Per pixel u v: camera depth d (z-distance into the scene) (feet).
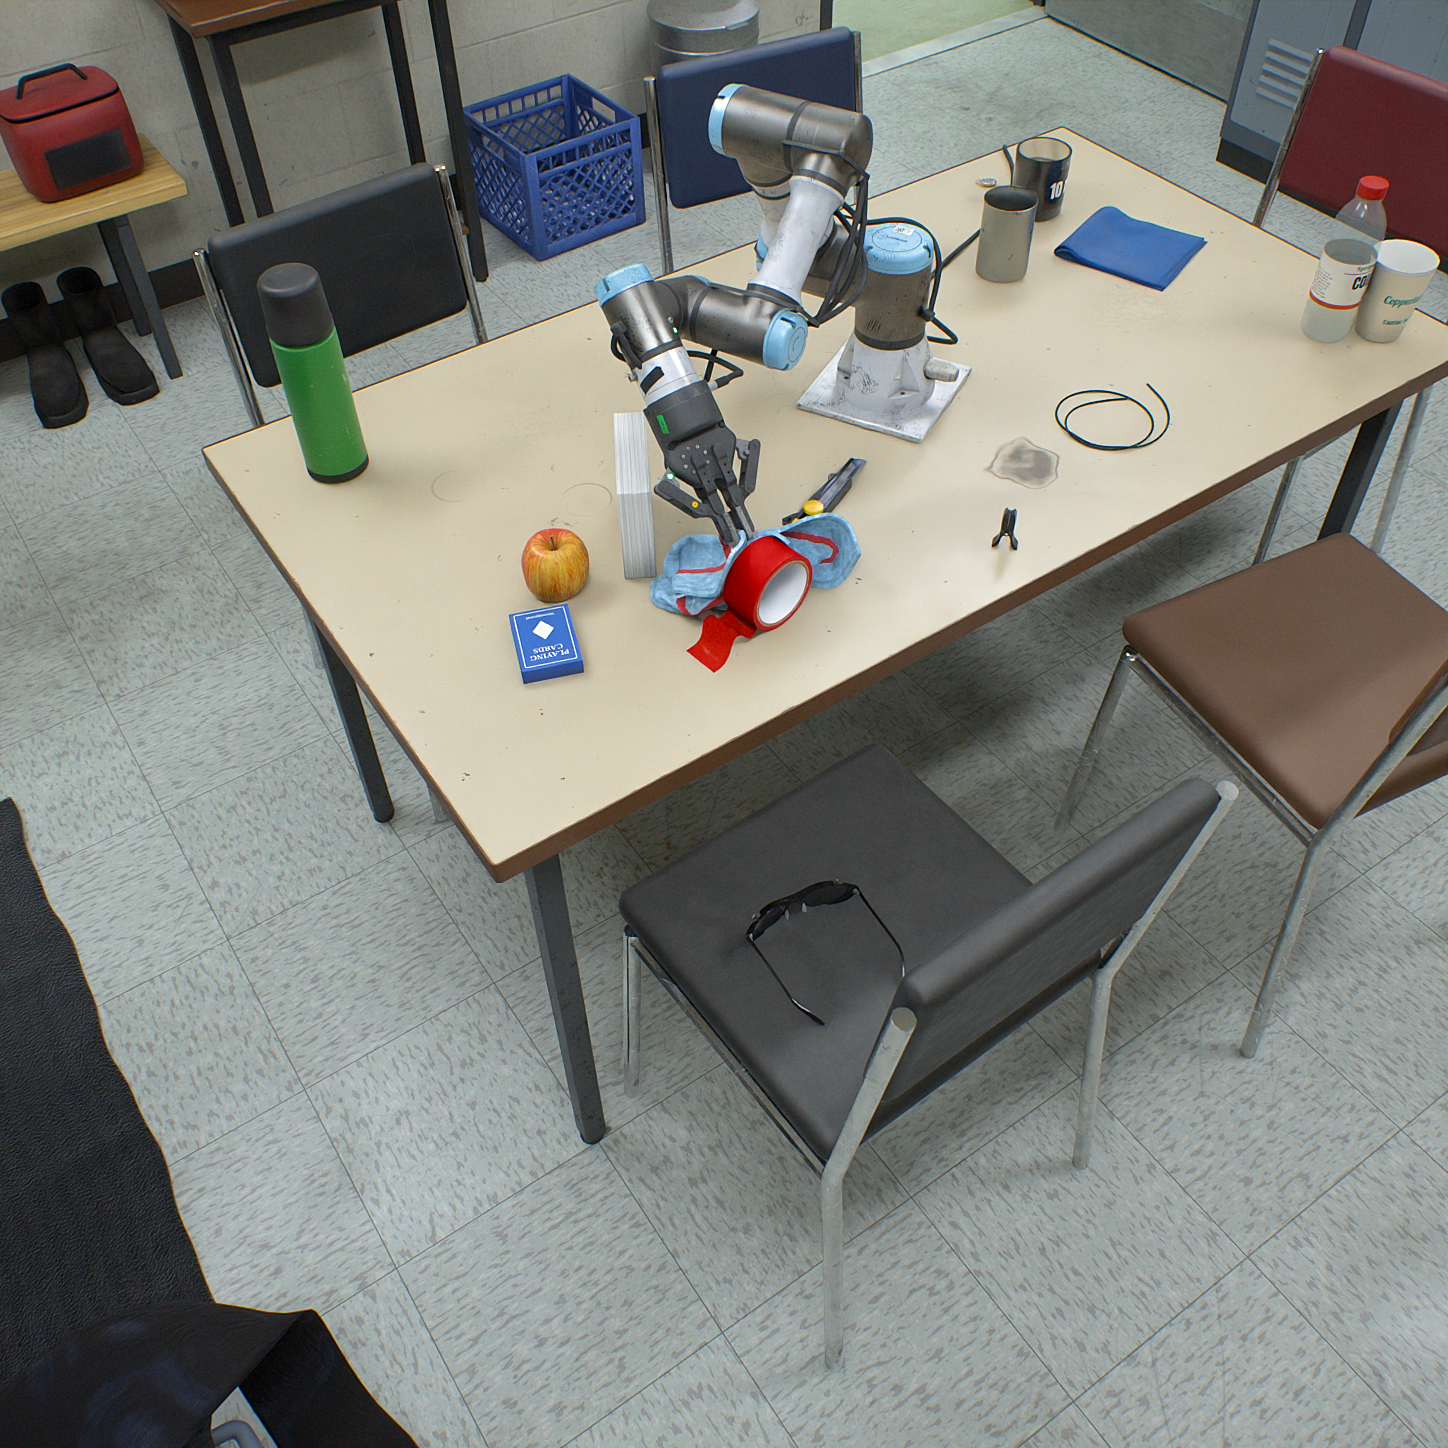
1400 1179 6.076
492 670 4.914
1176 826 4.018
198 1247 6.013
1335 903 7.053
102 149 9.356
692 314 4.943
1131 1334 5.669
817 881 5.338
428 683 4.879
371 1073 6.552
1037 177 6.760
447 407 5.997
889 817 5.539
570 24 11.700
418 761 4.640
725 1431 5.463
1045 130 12.891
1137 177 7.217
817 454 5.705
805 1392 5.552
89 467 9.793
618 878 7.276
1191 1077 6.428
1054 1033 6.600
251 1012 6.791
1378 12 10.558
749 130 4.918
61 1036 6.706
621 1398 5.555
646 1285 5.853
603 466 5.689
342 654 5.015
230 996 6.856
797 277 4.876
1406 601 6.296
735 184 8.060
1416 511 9.095
